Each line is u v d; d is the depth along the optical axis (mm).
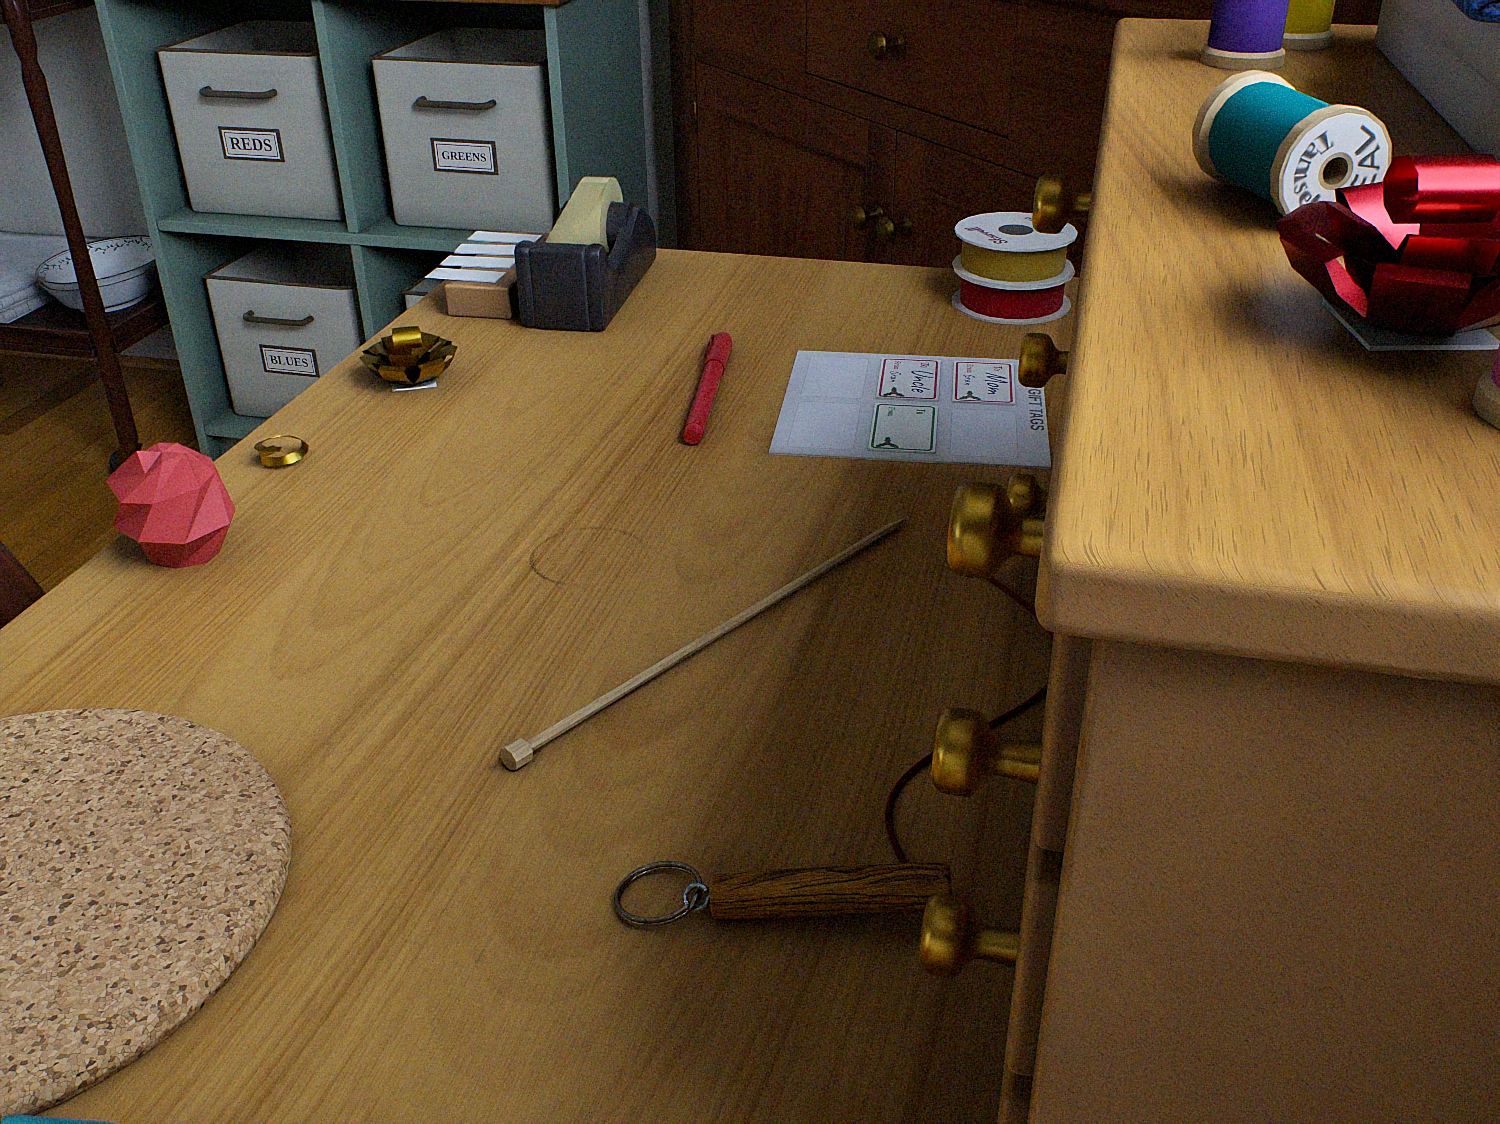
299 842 499
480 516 703
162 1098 406
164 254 2256
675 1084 408
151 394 2720
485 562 665
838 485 728
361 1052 419
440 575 655
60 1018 417
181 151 2205
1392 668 206
